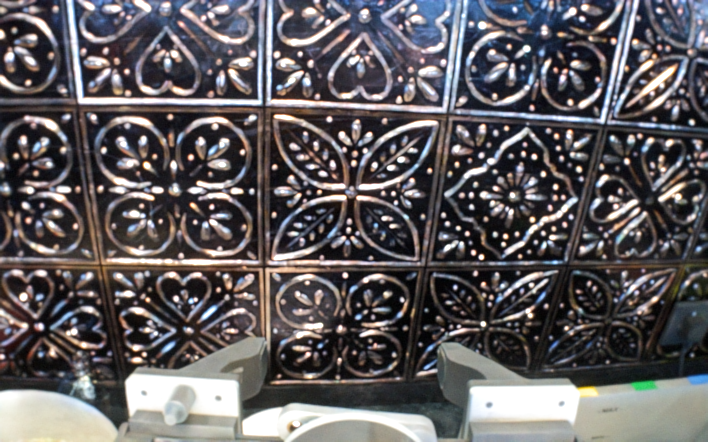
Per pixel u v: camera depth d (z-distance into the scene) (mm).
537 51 606
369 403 824
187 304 706
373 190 660
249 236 668
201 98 586
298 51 576
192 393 194
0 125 565
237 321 728
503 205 693
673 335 837
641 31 608
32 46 532
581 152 674
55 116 571
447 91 614
